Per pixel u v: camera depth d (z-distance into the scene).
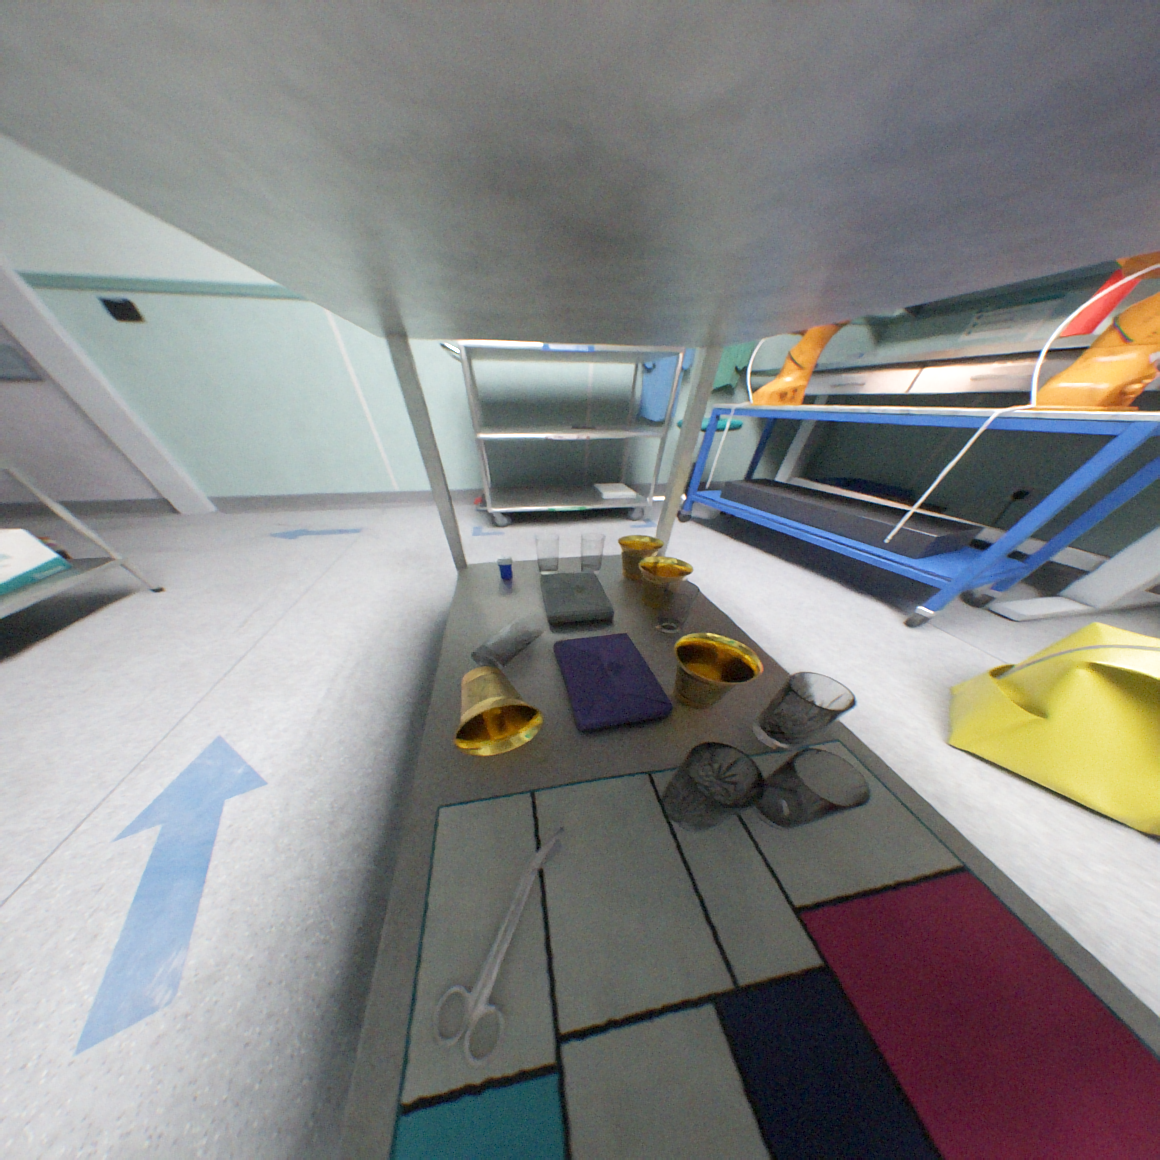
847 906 0.326
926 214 0.199
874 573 1.330
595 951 0.299
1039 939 0.307
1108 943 0.423
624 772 0.443
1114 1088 0.241
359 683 0.800
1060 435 1.341
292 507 2.060
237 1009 0.373
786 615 1.065
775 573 1.325
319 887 0.466
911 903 0.329
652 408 1.927
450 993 0.275
